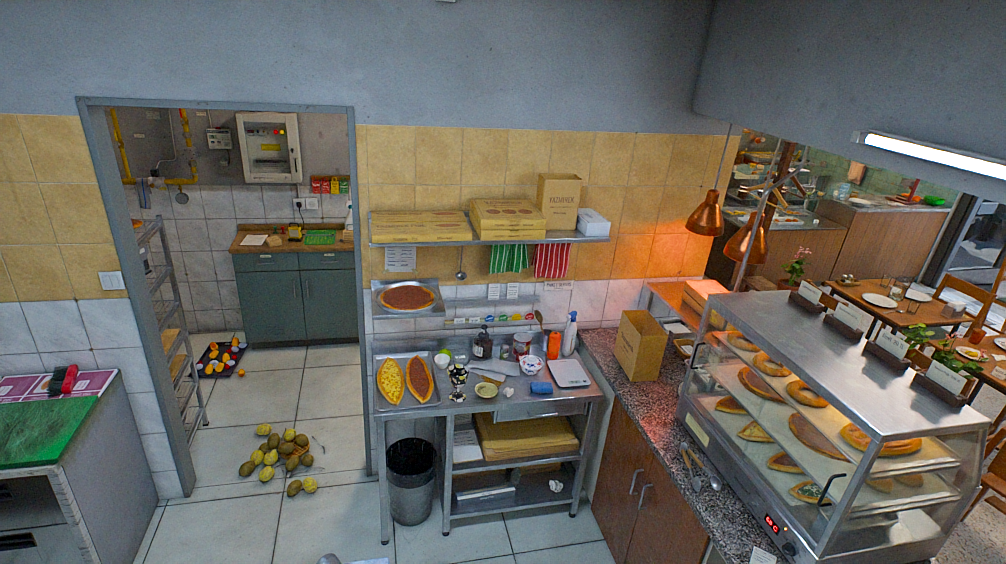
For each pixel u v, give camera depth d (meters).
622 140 2.518
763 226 3.991
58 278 2.241
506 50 2.222
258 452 3.118
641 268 2.880
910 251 6.079
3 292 2.218
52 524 2.075
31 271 2.205
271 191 3.974
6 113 1.941
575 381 2.606
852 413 1.456
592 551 2.774
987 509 3.222
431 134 2.310
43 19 1.842
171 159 3.728
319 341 4.289
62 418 2.133
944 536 1.704
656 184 2.666
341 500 2.954
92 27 1.882
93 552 2.190
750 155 7.364
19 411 2.151
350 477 3.105
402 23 2.092
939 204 5.896
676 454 2.126
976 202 5.763
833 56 1.744
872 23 1.606
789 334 1.814
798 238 5.603
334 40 2.067
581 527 2.904
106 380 2.385
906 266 6.174
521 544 2.783
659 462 2.159
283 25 2.007
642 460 2.298
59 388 2.263
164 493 2.861
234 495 2.935
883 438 1.377
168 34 1.941
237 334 4.364
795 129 1.911
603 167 2.560
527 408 2.538
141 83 1.991
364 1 2.029
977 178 1.345
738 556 1.724
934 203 5.899
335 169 4.005
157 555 2.588
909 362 1.648
